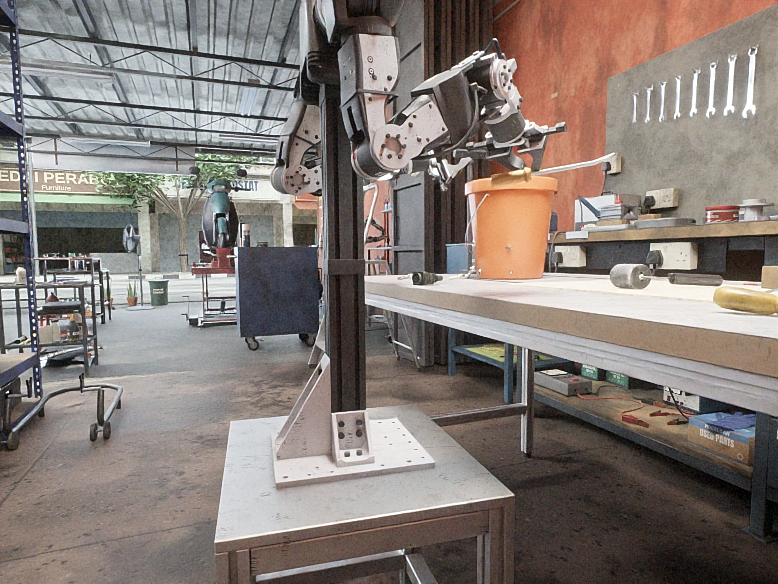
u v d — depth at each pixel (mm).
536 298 766
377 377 3255
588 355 599
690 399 1929
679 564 1272
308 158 9283
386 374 3335
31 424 2387
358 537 633
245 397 2816
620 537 1395
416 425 975
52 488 1721
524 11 3307
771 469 1345
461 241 3536
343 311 800
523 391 1942
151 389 3004
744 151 1960
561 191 3031
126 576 1242
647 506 1565
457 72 669
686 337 466
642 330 512
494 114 764
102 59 5543
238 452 847
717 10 2084
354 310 814
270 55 5507
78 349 3866
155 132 8169
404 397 2791
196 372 3441
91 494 1675
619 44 2574
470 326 856
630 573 1238
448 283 1195
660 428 1767
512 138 783
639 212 2340
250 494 697
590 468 1846
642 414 1922
